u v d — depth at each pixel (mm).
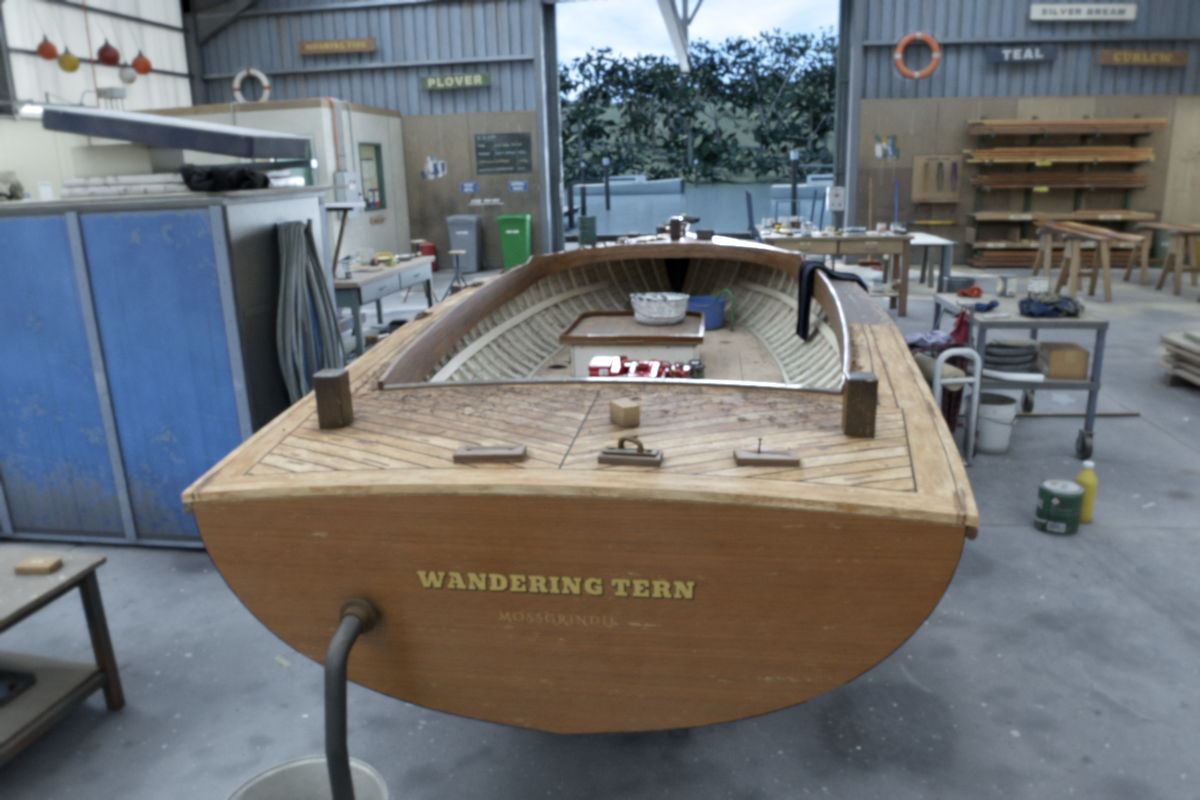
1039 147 11896
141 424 3409
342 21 12994
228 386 3305
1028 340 4992
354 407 2309
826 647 1633
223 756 2289
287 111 10464
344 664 1623
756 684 1676
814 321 4809
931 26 11910
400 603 1739
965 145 12051
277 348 3517
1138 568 3179
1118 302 9038
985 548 3400
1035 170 12007
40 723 2213
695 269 6837
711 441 1869
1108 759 2164
